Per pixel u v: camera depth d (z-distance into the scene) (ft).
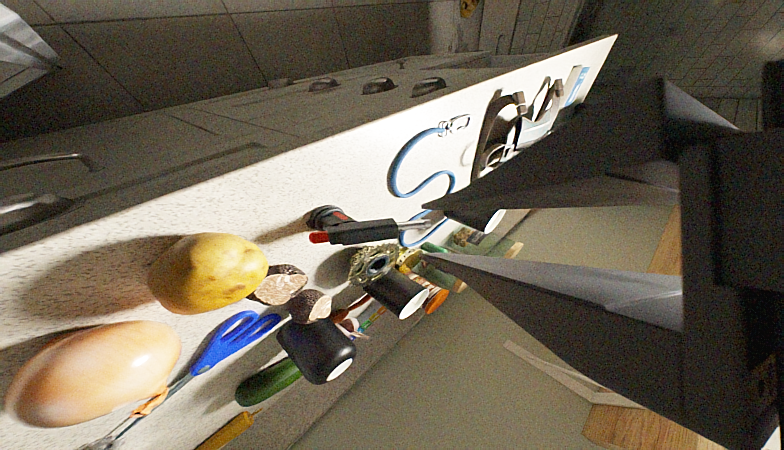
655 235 2.416
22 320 0.501
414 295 1.258
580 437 1.341
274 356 1.265
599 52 2.181
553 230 2.631
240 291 0.575
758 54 4.511
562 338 0.168
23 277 0.467
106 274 0.556
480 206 0.310
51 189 0.860
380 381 1.669
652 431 0.976
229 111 1.697
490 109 1.345
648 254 2.246
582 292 0.177
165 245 0.608
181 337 0.796
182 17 2.186
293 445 1.453
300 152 0.719
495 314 1.956
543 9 4.129
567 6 3.931
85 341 0.508
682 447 0.835
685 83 5.312
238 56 2.595
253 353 1.122
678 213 2.410
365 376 1.705
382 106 1.291
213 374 1.011
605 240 2.437
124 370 0.501
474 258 0.317
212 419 1.196
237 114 1.575
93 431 0.766
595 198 0.239
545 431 1.376
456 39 4.629
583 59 1.989
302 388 1.640
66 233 0.475
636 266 2.160
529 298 0.192
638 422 1.066
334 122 1.144
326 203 0.907
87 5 1.836
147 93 2.294
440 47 4.467
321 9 2.871
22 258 0.452
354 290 1.475
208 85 2.560
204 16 2.270
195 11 2.216
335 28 3.088
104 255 0.534
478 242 1.995
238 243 0.588
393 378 1.675
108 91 2.130
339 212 0.895
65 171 1.085
